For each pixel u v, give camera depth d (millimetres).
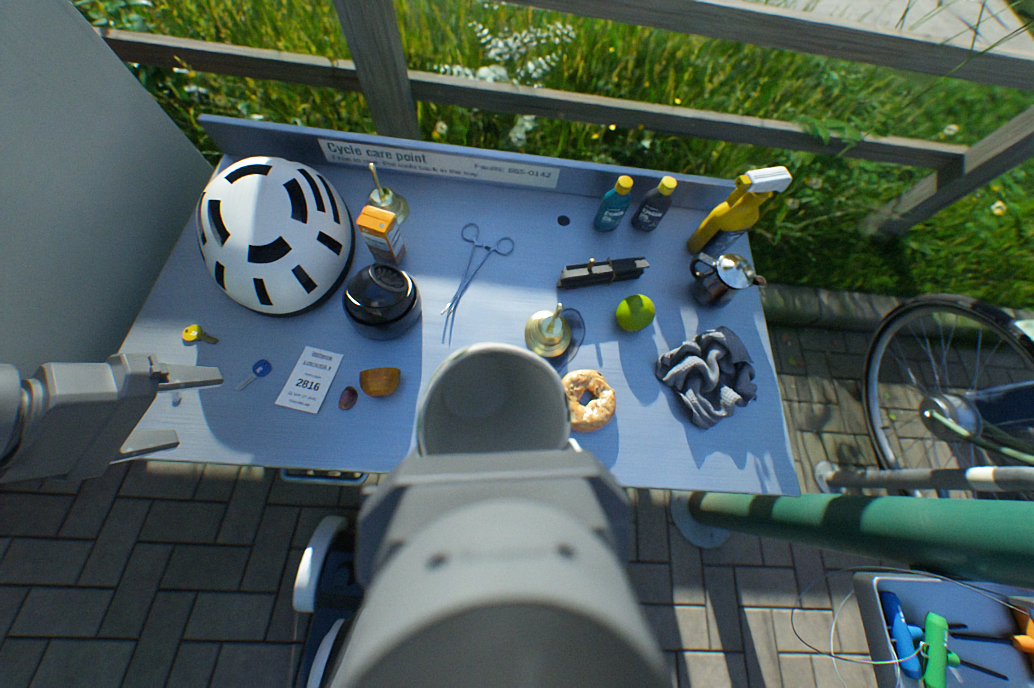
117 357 378
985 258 1868
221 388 604
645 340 719
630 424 652
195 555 1169
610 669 84
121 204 670
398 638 93
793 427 1551
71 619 1080
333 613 1022
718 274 694
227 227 599
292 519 1233
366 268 616
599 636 92
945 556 616
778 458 657
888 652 575
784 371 1643
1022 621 631
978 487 1020
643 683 86
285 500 1252
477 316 701
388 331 630
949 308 1266
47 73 546
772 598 1294
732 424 672
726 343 679
